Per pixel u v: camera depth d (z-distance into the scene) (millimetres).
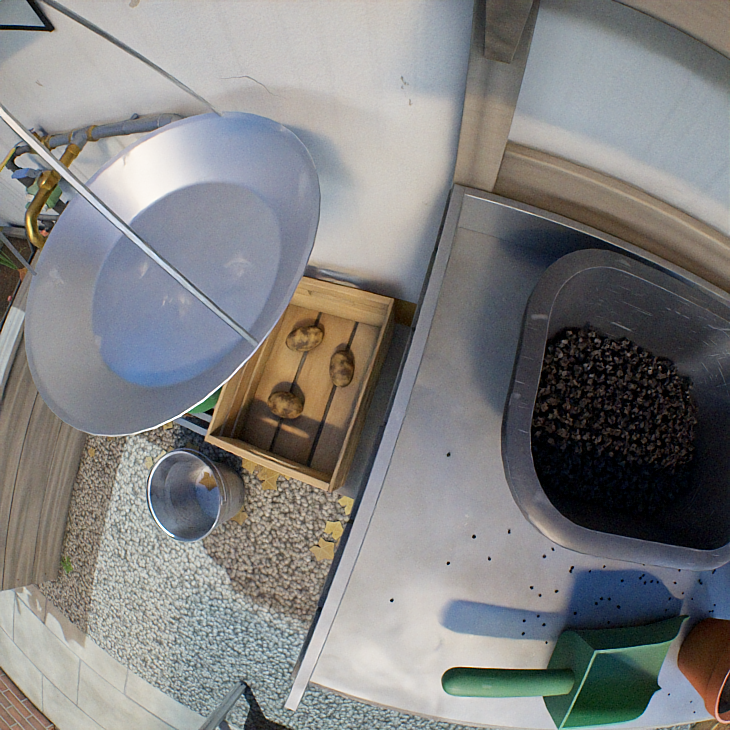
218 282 266
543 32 181
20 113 396
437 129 332
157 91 354
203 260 274
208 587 1116
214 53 288
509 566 292
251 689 989
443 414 338
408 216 507
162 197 302
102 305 280
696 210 254
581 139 264
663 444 277
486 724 245
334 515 1139
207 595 1108
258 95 346
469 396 339
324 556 1102
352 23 231
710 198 229
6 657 1070
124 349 264
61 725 939
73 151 406
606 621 256
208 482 1213
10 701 877
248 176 281
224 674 1014
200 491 1208
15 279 1042
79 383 233
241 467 1217
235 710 964
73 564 1190
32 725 832
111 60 296
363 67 280
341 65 283
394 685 272
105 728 943
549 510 205
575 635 235
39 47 253
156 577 1143
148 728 945
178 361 253
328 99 333
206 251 275
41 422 1066
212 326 257
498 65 194
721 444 232
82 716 962
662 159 230
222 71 314
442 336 357
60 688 1013
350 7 215
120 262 289
